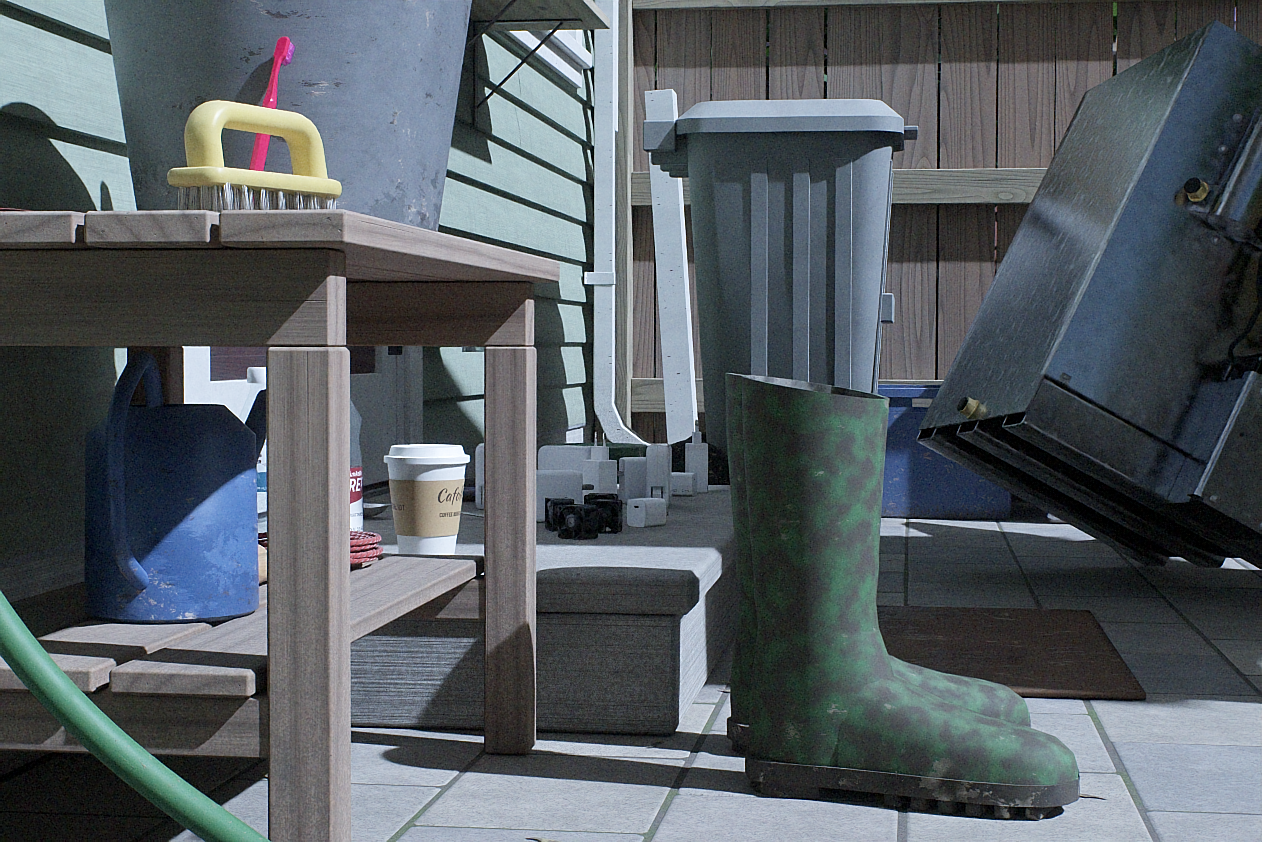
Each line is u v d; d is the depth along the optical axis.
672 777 1.845
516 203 4.230
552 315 4.642
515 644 1.932
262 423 1.739
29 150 1.890
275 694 1.280
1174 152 3.127
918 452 4.595
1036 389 3.065
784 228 4.122
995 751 1.687
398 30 1.688
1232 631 2.799
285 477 1.273
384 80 1.688
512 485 1.926
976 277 5.155
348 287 1.943
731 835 1.624
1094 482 3.300
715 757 1.931
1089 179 3.358
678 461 4.155
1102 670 2.403
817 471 1.726
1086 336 3.084
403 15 1.689
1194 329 3.116
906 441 4.598
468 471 3.773
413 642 2.062
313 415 1.269
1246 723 2.116
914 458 4.597
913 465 4.598
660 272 5.032
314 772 1.279
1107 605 3.076
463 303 1.928
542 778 1.838
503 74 4.039
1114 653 2.537
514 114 4.187
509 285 1.921
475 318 1.927
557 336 4.673
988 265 5.150
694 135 4.141
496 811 1.706
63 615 1.537
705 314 4.179
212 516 1.499
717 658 2.473
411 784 1.813
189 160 1.361
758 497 1.759
